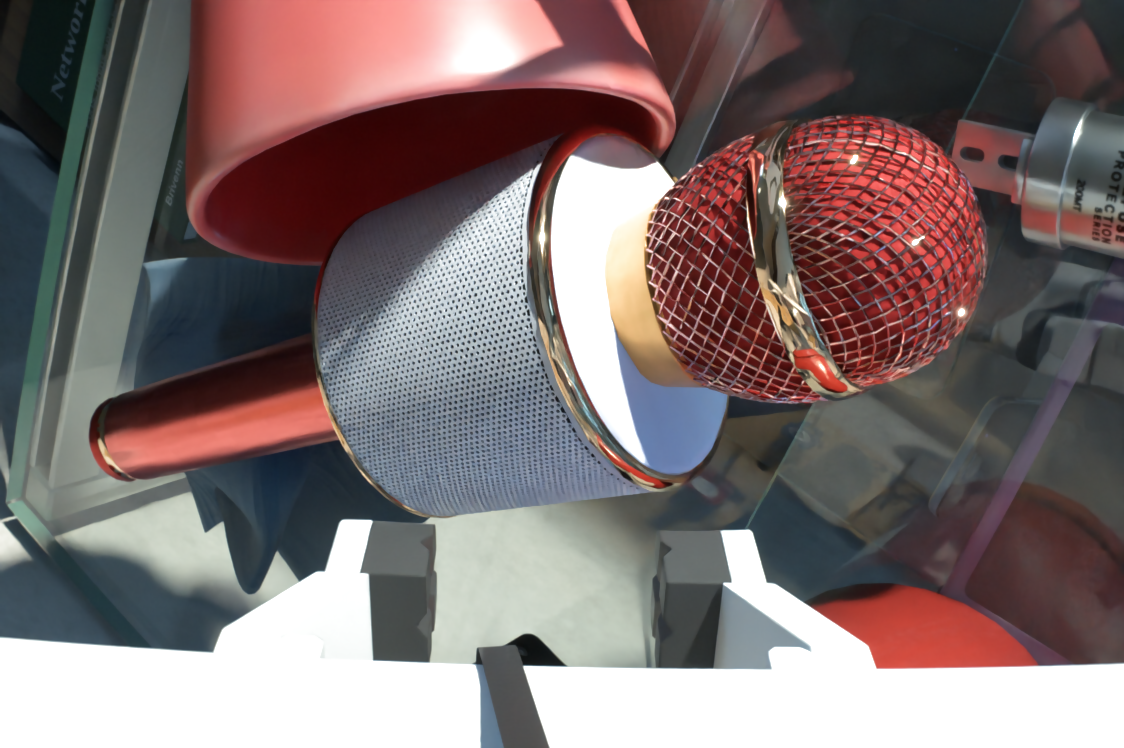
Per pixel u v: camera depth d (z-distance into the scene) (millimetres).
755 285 224
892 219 216
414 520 374
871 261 216
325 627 167
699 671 143
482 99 319
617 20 250
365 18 224
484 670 139
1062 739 131
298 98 223
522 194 242
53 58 776
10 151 834
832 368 228
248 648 154
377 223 272
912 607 272
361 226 277
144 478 351
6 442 585
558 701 136
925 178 220
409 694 136
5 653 137
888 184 217
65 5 759
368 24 224
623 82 241
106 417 345
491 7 228
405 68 221
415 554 180
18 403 614
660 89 256
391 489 274
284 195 300
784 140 229
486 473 259
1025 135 235
